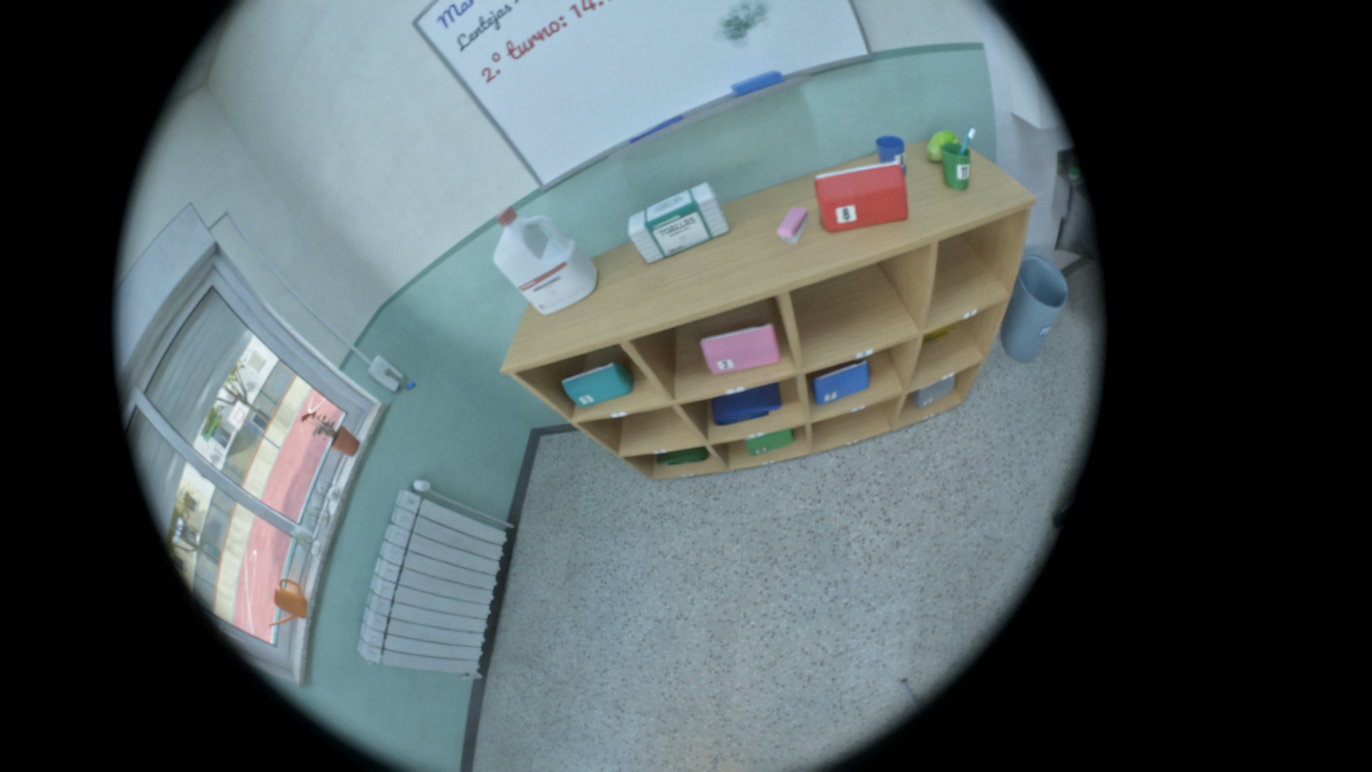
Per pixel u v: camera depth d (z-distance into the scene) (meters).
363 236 1.019
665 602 0.977
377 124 0.704
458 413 1.537
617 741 0.535
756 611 0.790
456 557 1.099
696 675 0.692
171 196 0.351
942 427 0.790
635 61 0.569
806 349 0.722
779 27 0.448
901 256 0.557
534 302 0.858
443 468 1.352
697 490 1.264
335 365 1.044
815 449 1.023
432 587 0.936
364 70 0.572
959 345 0.649
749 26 0.464
